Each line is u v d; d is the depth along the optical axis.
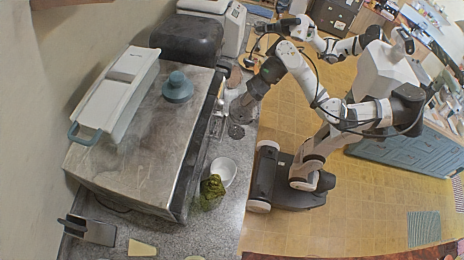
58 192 0.479
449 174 1.928
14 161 0.292
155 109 0.562
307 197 1.533
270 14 1.538
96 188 0.487
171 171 0.476
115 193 0.441
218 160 0.734
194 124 0.555
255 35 1.313
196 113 0.575
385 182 1.897
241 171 0.798
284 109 2.214
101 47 0.562
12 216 0.271
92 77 0.567
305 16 0.762
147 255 0.575
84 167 0.437
